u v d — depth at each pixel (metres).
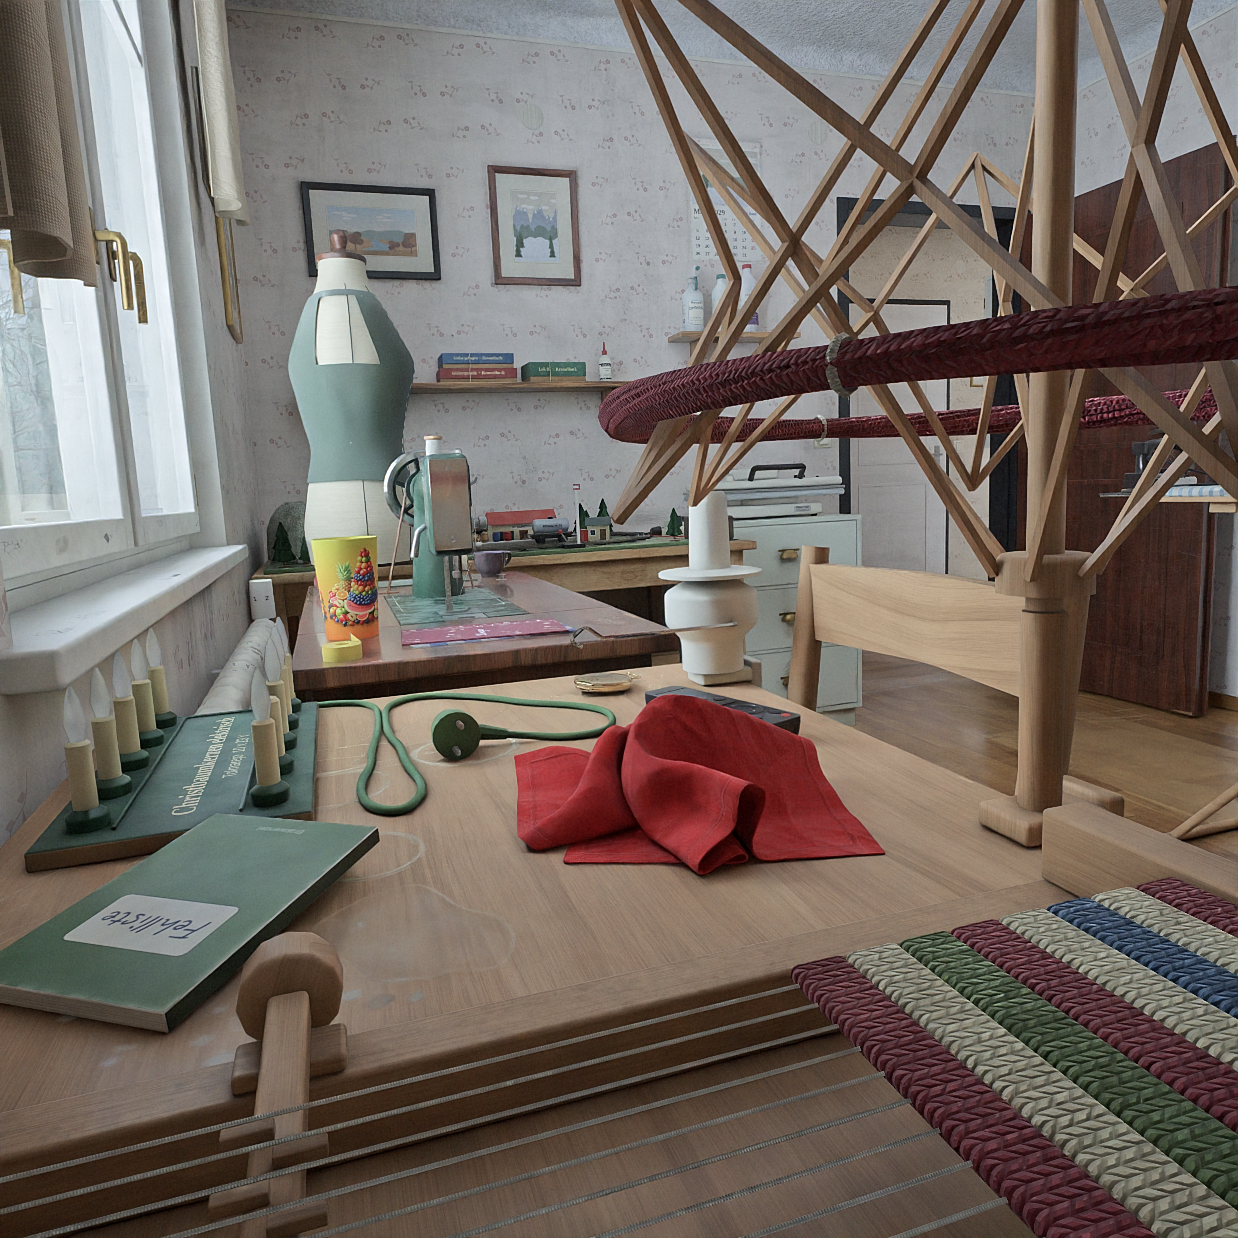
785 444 3.555
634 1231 0.230
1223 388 0.242
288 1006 0.258
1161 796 2.470
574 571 2.524
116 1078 0.301
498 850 0.477
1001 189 3.725
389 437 1.938
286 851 0.440
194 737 0.694
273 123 2.847
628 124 3.203
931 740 3.083
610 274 3.249
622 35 3.145
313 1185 0.250
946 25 3.233
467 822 0.520
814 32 3.239
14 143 0.485
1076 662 0.530
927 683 3.912
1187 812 2.350
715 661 0.823
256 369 2.919
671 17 3.088
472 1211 0.238
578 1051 0.276
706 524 0.817
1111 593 3.469
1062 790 0.461
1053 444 0.434
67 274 0.569
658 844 0.472
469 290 3.100
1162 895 0.283
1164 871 0.300
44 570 0.857
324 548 1.061
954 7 3.110
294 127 2.867
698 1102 0.276
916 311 5.635
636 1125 0.268
